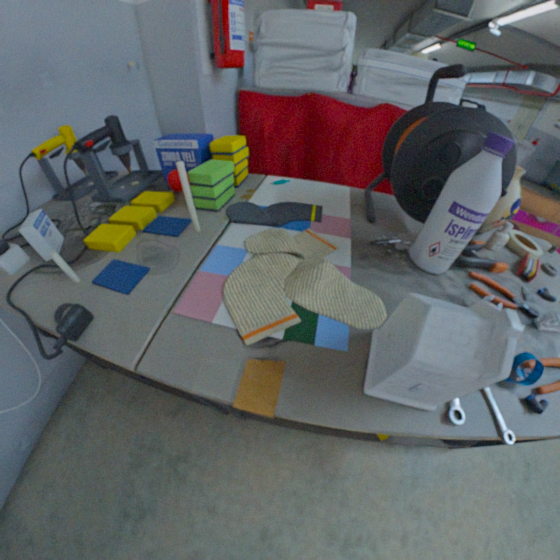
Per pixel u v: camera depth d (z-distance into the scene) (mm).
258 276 322
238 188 535
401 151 318
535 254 397
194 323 271
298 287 302
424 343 149
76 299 281
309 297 299
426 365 148
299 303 294
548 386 200
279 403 212
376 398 217
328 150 1276
